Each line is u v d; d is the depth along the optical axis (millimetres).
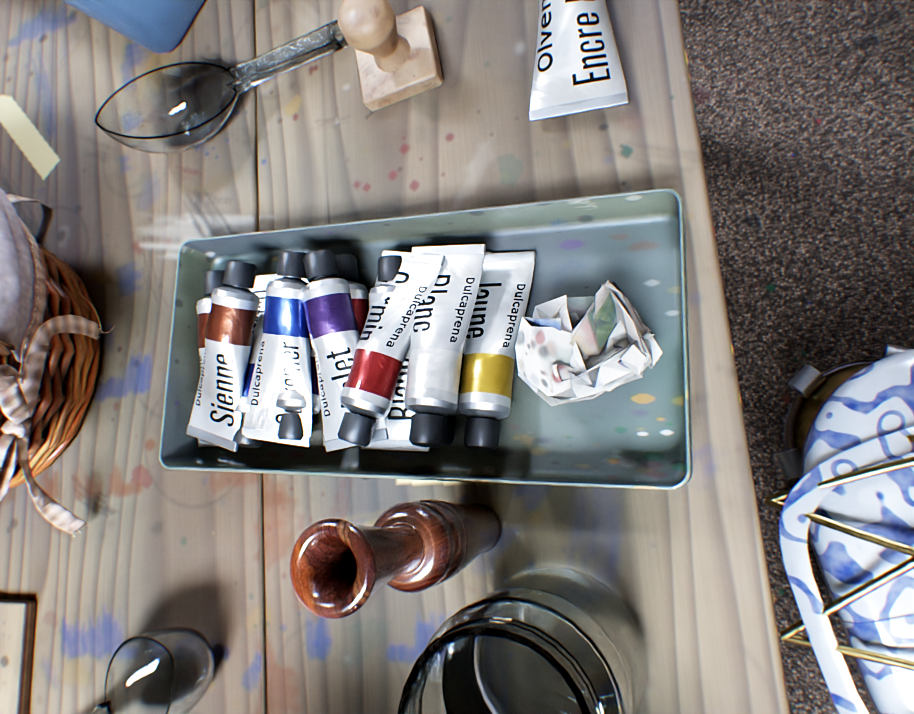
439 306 325
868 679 682
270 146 416
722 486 297
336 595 202
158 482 405
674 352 311
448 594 332
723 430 300
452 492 340
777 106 1038
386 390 323
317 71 413
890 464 669
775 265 1003
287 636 359
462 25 381
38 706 409
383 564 207
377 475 323
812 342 969
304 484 370
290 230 364
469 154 367
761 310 999
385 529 229
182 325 389
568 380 286
